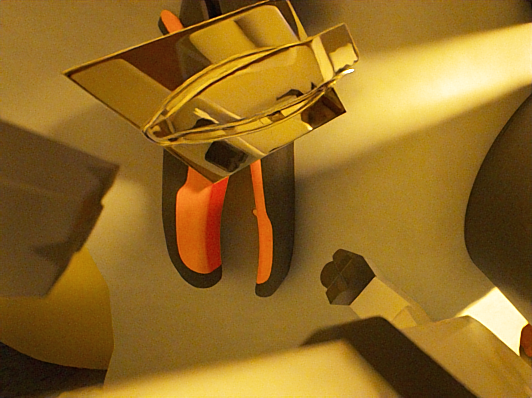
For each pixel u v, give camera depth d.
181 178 0.069
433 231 0.146
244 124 0.062
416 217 0.133
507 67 0.092
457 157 0.114
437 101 0.092
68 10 0.052
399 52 0.077
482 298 0.245
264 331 0.138
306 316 0.150
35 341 0.109
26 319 0.100
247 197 0.094
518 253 0.093
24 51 0.054
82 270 0.093
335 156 0.094
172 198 0.071
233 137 0.062
